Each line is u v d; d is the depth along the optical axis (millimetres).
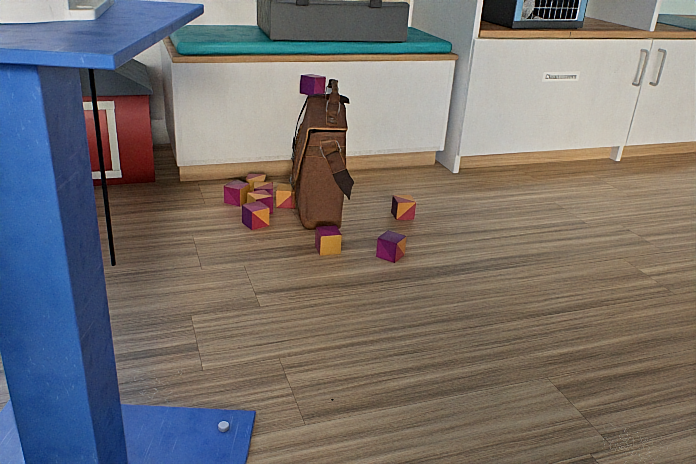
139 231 1812
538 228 1986
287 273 1647
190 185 2136
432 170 2401
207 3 2307
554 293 1633
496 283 1662
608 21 2591
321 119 1817
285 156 2204
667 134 2630
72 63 504
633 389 1304
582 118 2451
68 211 717
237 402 1202
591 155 2622
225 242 1782
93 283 804
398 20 2093
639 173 2505
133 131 2046
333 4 2016
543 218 2058
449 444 1136
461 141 2318
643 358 1403
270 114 2120
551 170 2478
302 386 1254
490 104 2289
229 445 1088
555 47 2274
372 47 2123
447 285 1639
